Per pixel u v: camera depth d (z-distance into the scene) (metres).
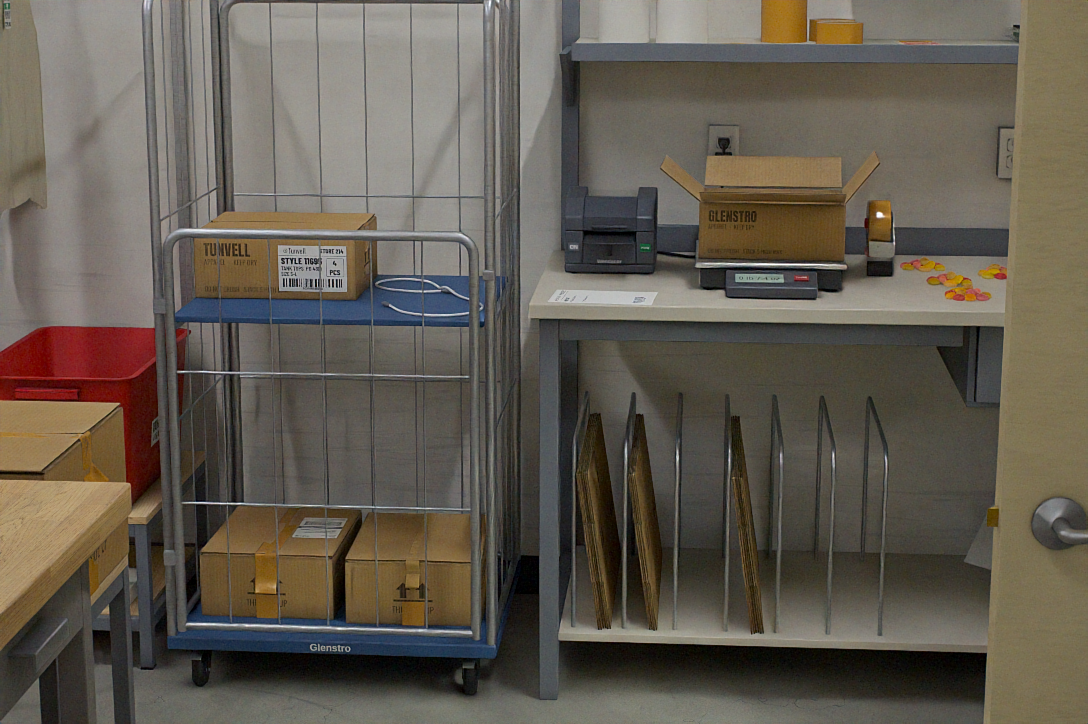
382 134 4.873
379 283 4.678
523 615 4.943
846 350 4.897
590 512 4.367
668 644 4.750
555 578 4.355
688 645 4.744
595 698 4.428
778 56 4.446
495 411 4.266
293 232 4.182
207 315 4.315
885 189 4.804
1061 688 2.356
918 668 4.602
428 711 4.356
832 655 4.681
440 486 5.056
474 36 4.804
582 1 4.765
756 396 4.940
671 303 4.200
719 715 4.335
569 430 4.942
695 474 4.996
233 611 4.544
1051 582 2.329
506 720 4.308
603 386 4.966
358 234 4.171
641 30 4.566
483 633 4.444
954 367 4.427
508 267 4.777
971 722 4.299
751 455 4.973
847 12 4.721
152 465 4.734
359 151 4.887
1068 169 2.224
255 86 4.873
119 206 4.965
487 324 4.218
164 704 4.394
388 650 4.394
